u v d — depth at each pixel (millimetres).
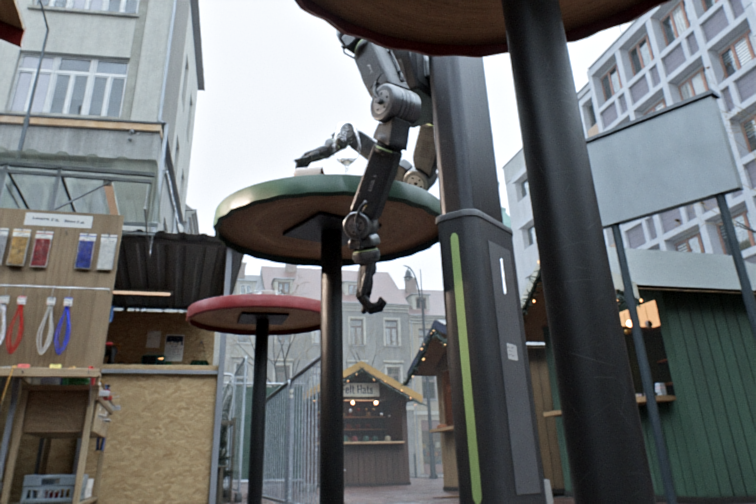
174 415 5458
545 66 702
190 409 5506
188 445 5386
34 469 5063
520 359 1461
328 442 1738
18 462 5058
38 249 4335
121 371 5469
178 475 5276
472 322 1398
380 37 1138
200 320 3233
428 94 1781
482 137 1697
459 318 1419
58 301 4250
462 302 1428
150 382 5523
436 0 1056
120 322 7741
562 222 626
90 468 5153
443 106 1666
